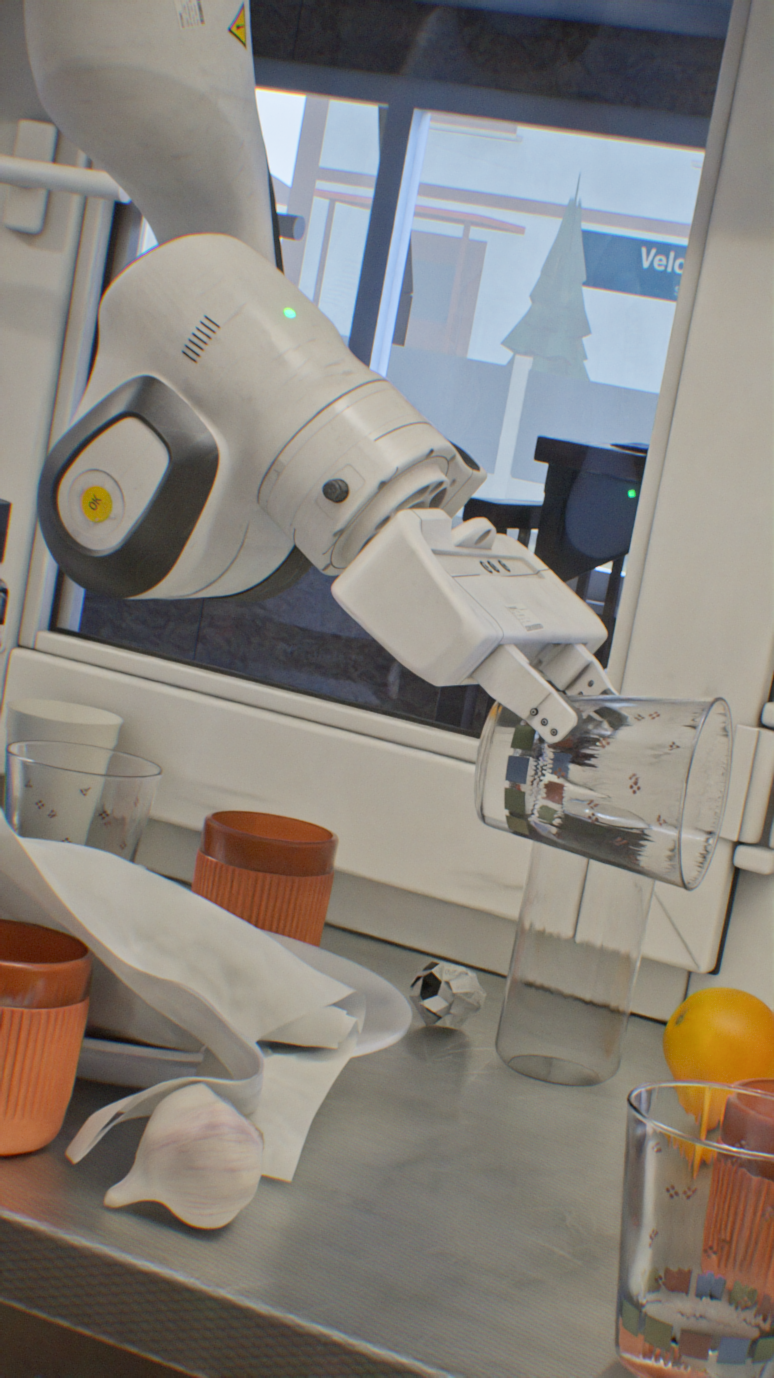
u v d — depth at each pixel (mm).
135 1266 1060
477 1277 1109
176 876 1741
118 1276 1063
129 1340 1063
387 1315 1048
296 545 1271
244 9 1289
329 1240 1121
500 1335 1049
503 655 1193
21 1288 1085
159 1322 1056
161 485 1253
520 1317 1072
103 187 1626
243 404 1250
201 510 1266
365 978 1414
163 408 1257
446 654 1158
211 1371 1046
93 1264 1068
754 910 1564
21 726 1665
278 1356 1032
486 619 1172
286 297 1267
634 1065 1490
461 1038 1481
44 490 1288
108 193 1626
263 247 1363
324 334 1267
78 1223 1088
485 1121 1332
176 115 1273
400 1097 1347
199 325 1254
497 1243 1155
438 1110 1336
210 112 1280
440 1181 1225
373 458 1232
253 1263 1078
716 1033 1395
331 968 1430
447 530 1218
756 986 1566
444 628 1157
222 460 1260
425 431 1252
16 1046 1128
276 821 1549
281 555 1367
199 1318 1047
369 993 1393
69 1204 1108
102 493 1268
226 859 1483
